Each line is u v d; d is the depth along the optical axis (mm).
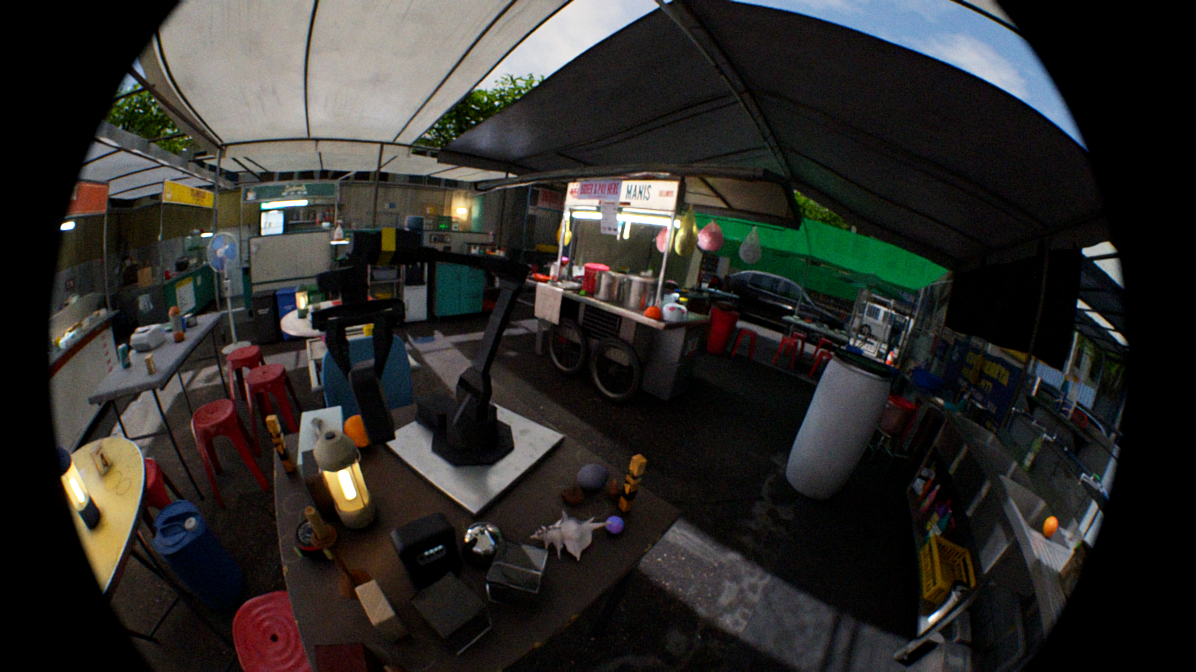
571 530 498
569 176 2026
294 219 4290
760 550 1267
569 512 591
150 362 426
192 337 805
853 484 1757
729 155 3249
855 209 2993
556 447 793
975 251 1560
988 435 906
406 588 356
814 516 1477
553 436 808
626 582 699
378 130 2500
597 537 539
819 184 3141
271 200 2671
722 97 2058
